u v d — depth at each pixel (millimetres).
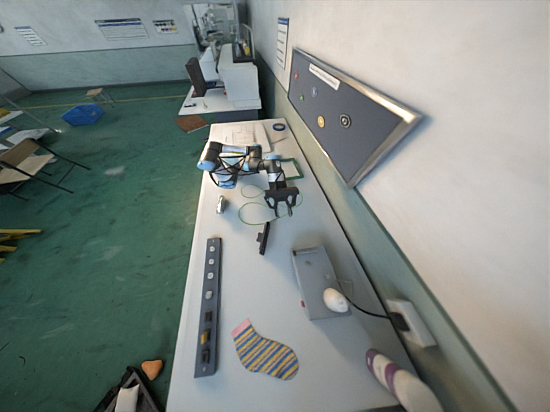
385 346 528
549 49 211
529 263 254
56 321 1093
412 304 478
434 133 356
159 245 1427
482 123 281
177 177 2014
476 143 293
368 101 498
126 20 3590
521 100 238
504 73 250
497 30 250
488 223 293
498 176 272
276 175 706
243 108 1972
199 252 759
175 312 1101
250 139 1384
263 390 476
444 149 342
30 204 1806
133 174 2084
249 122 1623
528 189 244
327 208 897
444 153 343
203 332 550
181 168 2129
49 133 2939
